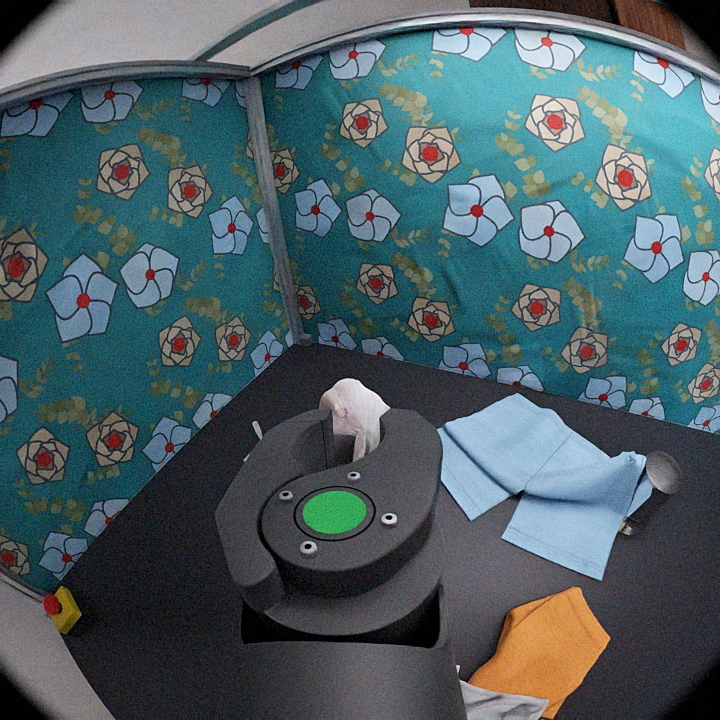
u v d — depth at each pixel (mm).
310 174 585
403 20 281
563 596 266
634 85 186
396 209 555
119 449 447
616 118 248
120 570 341
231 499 81
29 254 238
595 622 220
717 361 326
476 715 159
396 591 62
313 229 671
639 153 260
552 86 275
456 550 379
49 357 305
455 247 546
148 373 494
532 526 380
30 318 264
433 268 595
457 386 678
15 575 185
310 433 136
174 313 524
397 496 82
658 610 182
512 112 341
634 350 451
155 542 401
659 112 187
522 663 199
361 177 543
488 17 221
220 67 375
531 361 600
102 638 221
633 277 386
